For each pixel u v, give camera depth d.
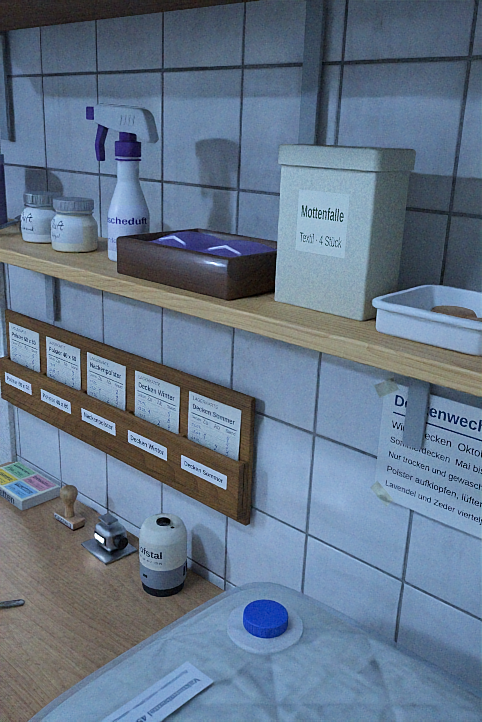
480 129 0.700
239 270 0.744
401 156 0.654
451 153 0.725
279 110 0.861
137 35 1.002
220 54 0.906
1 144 1.304
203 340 1.039
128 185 0.907
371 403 0.858
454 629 0.843
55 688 0.910
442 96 0.720
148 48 0.993
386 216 0.667
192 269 0.770
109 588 1.110
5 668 0.940
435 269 0.764
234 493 1.006
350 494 0.909
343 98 0.798
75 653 0.971
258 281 0.771
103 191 1.128
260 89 0.874
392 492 0.854
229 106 0.914
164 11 0.941
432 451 0.804
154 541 1.062
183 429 1.086
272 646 0.708
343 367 0.875
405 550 0.869
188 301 0.755
